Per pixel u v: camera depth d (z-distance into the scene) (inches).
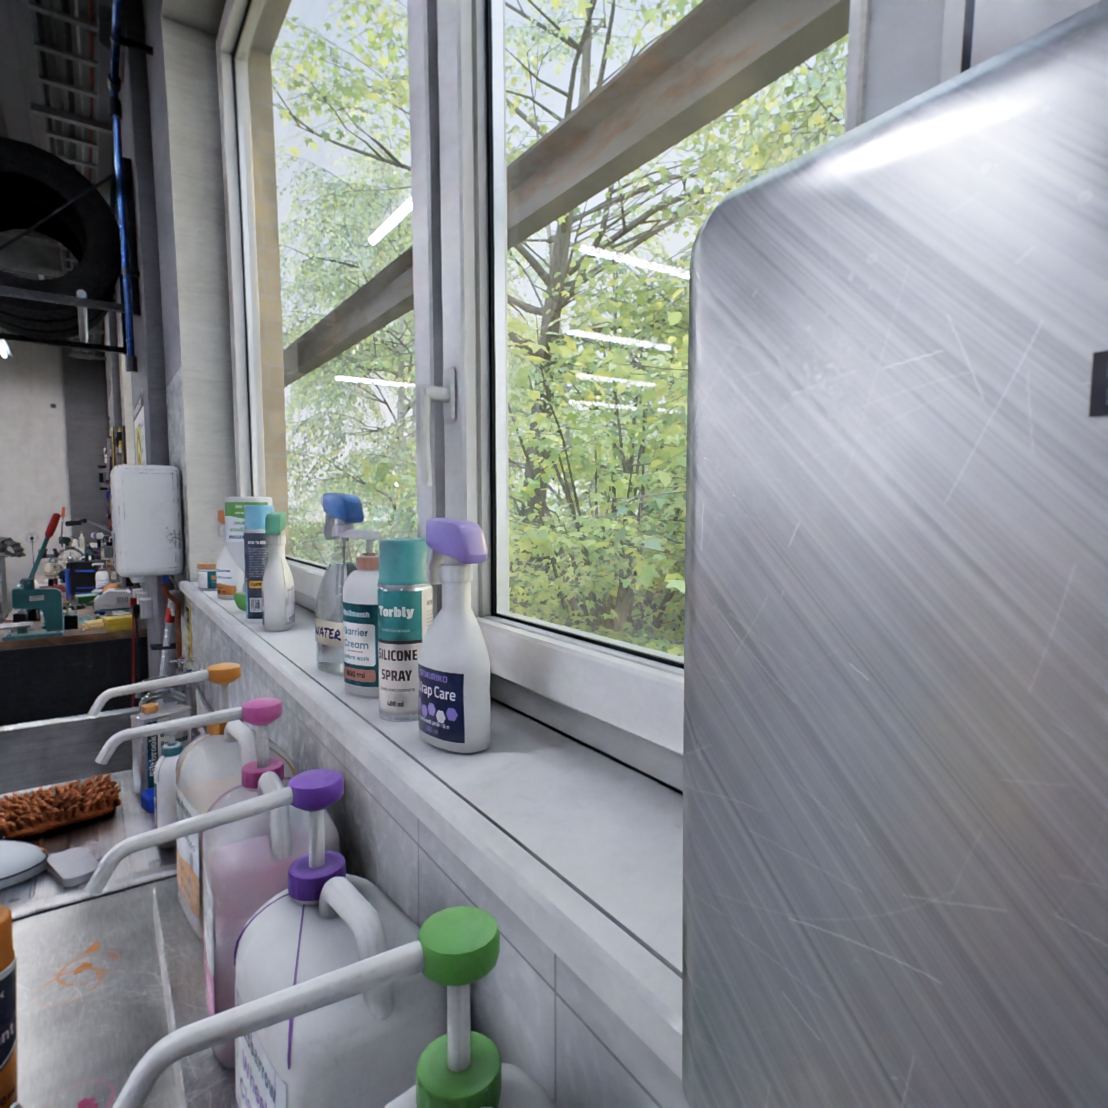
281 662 44.05
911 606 5.32
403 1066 20.75
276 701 33.88
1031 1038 4.80
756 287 6.43
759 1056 6.78
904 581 5.36
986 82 4.90
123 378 222.02
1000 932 4.92
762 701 6.55
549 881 18.46
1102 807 4.40
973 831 5.03
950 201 5.01
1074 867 4.54
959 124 4.97
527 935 20.62
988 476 4.85
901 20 10.43
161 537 93.36
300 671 41.65
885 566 5.48
